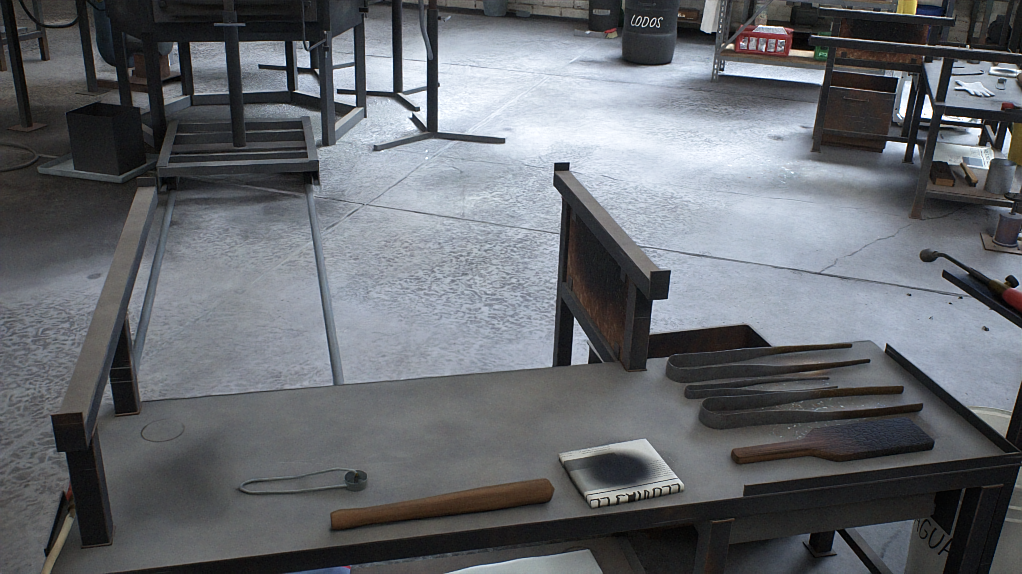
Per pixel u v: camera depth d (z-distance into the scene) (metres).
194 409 1.709
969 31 7.961
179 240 3.773
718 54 6.611
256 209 4.114
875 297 3.514
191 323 3.141
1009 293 1.661
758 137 5.438
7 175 4.401
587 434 1.681
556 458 1.612
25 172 4.448
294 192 4.327
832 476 1.559
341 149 4.948
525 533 1.467
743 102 6.188
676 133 5.453
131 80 5.937
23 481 2.352
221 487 1.508
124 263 1.730
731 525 1.555
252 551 1.376
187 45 5.497
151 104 4.722
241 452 1.595
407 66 6.815
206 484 1.514
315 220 4.007
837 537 2.268
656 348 2.478
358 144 5.039
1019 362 3.095
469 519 1.458
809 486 1.556
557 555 1.971
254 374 2.858
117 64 4.981
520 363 2.975
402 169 4.683
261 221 3.989
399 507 1.436
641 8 6.986
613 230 1.965
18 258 3.562
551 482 1.550
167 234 3.823
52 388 2.746
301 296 3.353
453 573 1.910
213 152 4.826
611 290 1.984
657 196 4.452
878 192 4.620
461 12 9.057
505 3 8.908
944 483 1.628
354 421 1.692
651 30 7.030
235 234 3.850
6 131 5.033
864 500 1.601
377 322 3.193
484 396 1.784
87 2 5.770
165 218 3.966
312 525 1.433
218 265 3.568
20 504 2.272
